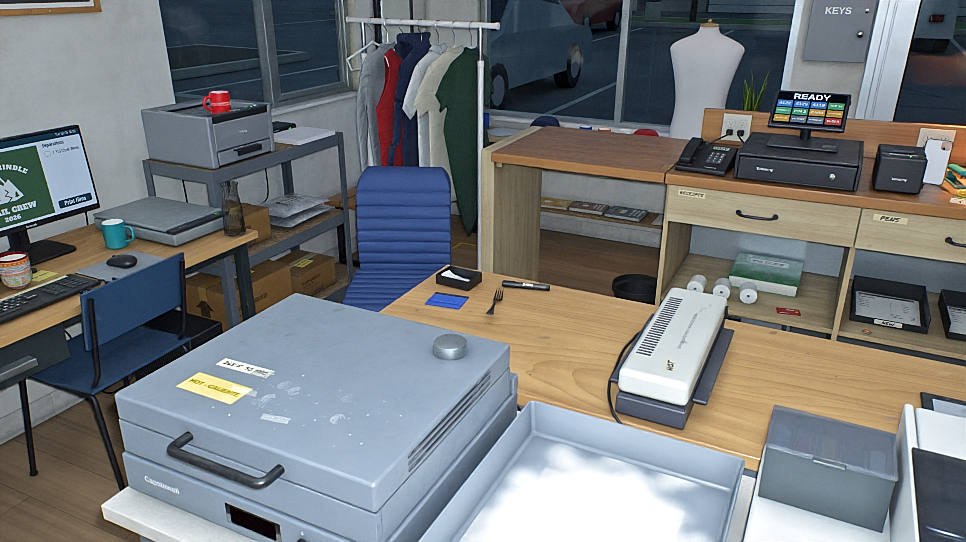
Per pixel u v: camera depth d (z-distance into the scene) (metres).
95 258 2.602
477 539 1.146
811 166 2.545
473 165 3.469
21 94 2.667
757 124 3.128
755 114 3.118
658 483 1.272
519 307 1.938
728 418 1.464
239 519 1.128
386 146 3.460
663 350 1.502
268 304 3.463
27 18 2.643
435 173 3.144
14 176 2.500
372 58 3.352
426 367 1.255
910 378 1.613
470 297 1.996
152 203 2.982
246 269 2.916
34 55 2.685
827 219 2.564
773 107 2.755
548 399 1.524
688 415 1.441
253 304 2.988
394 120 3.308
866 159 2.957
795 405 1.510
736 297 2.977
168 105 3.148
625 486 1.264
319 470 1.010
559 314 1.899
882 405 1.513
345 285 3.933
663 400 1.413
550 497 1.236
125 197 3.121
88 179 2.737
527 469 1.305
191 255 2.632
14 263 2.304
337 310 1.464
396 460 1.020
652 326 1.602
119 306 2.337
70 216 2.693
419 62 3.217
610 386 1.561
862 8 3.781
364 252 3.214
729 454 1.244
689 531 1.166
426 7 4.981
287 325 1.402
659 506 1.218
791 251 3.231
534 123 4.620
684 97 4.168
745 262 3.199
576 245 4.848
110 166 3.033
